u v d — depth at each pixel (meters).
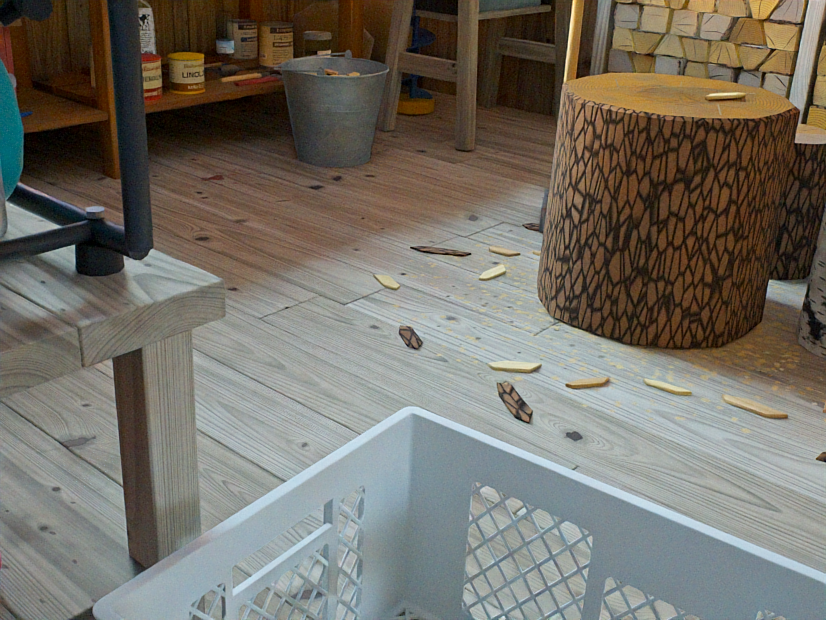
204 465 1.342
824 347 1.726
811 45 2.469
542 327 1.804
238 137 3.006
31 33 2.854
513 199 2.528
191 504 0.877
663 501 1.306
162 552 0.867
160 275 0.802
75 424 1.427
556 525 0.930
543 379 1.615
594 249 1.733
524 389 1.580
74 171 2.604
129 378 0.811
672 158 1.609
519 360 1.676
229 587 0.833
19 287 0.768
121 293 0.765
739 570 0.822
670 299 1.700
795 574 0.791
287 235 2.209
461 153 2.935
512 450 0.941
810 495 1.333
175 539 0.875
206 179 2.581
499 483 0.958
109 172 2.552
